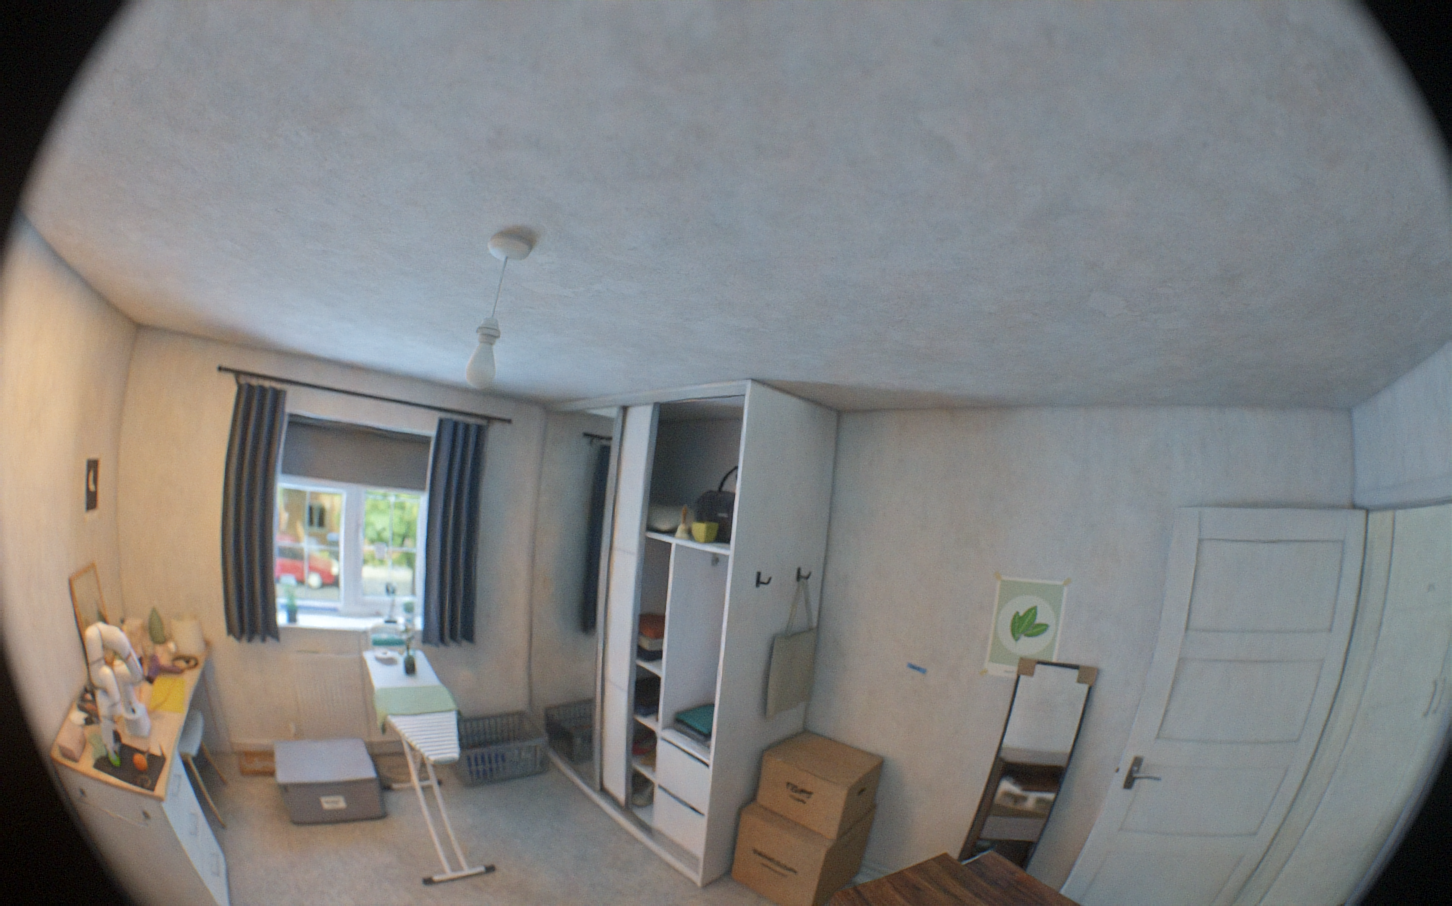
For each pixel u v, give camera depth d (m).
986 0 0.251
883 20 0.309
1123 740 1.211
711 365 1.701
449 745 1.324
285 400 1.708
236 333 1.340
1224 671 0.949
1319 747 0.506
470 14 0.286
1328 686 0.569
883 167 0.546
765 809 1.768
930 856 1.584
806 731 2.080
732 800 1.782
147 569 1.008
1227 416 1.147
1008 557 1.699
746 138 0.523
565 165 0.585
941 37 0.313
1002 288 0.823
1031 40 0.279
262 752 1.356
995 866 1.005
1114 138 0.362
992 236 0.655
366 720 1.927
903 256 0.780
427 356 1.815
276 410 1.708
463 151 0.524
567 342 1.531
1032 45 0.285
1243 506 1.070
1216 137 0.271
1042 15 0.244
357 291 1.031
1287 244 0.348
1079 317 0.863
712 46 0.369
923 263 0.792
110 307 0.616
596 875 1.592
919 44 0.329
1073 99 0.333
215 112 0.240
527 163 0.573
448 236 0.780
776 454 1.955
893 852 1.705
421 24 0.278
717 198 0.670
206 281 0.764
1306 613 0.745
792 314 1.135
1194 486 1.225
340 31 0.239
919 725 1.803
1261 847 0.496
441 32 0.299
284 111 0.321
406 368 2.092
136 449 0.998
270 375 1.634
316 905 0.667
